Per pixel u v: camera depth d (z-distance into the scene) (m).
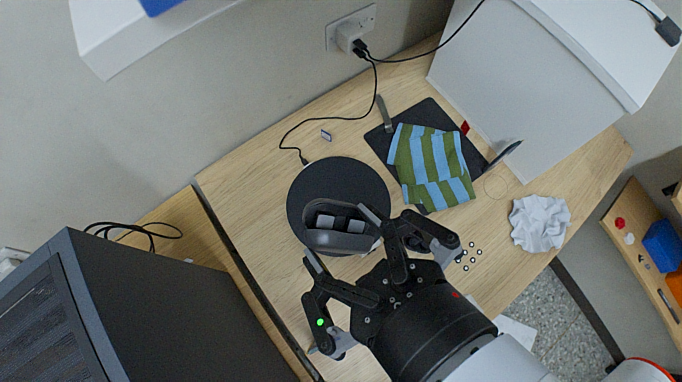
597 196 0.620
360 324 0.220
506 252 0.587
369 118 0.695
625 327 0.966
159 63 0.398
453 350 0.155
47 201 0.433
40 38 0.255
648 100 0.563
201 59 0.441
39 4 0.227
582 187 0.629
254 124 0.668
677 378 0.688
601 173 0.640
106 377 0.164
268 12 0.445
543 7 0.371
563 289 1.248
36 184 0.393
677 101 0.491
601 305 1.063
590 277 1.063
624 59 0.342
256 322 0.536
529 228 0.594
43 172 0.388
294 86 0.645
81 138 0.399
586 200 0.618
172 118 0.500
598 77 0.350
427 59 0.753
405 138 0.655
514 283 0.565
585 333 1.168
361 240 0.290
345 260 0.592
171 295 0.308
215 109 0.552
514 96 0.523
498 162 0.596
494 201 0.624
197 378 0.243
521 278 0.567
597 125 0.398
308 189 0.603
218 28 0.414
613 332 1.048
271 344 0.525
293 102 0.691
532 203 0.608
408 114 0.694
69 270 0.190
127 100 0.409
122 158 0.490
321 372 0.522
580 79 0.384
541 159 0.547
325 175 0.611
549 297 1.240
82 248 0.207
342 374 0.520
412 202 0.623
